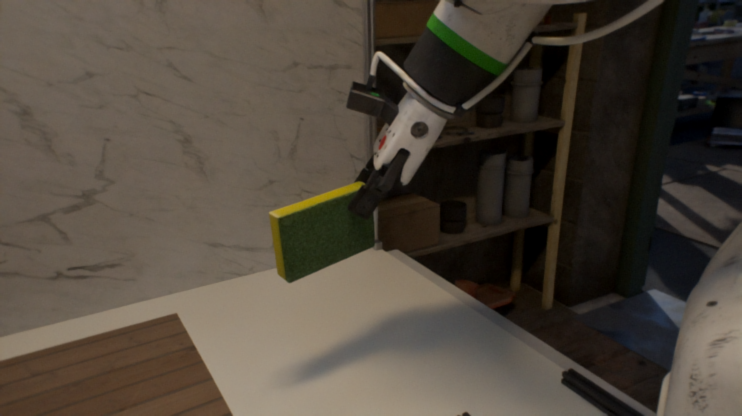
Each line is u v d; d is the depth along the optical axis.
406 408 0.822
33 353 0.978
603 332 2.505
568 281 2.664
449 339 0.980
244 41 1.077
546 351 0.953
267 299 1.120
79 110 0.982
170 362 0.937
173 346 0.979
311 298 1.119
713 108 5.691
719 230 3.502
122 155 1.033
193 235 1.137
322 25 1.141
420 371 0.900
